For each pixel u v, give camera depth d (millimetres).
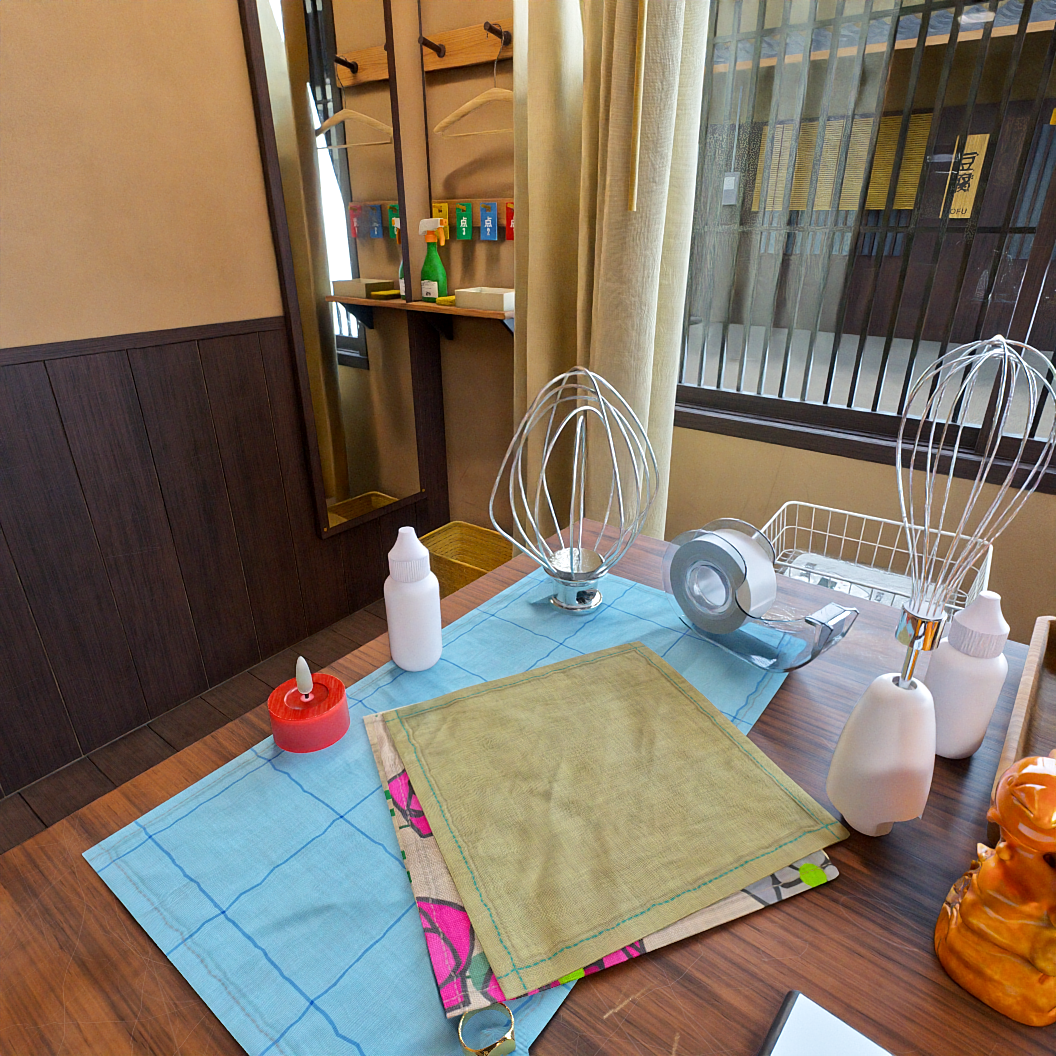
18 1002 245
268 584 1865
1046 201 1190
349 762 352
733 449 1670
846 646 448
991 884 236
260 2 1449
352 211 1754
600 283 1124
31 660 1437
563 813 316
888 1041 233
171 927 269
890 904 279
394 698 399
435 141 1902
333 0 1575
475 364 2088
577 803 322
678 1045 232
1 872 294
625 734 364
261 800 328
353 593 2126
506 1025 236
